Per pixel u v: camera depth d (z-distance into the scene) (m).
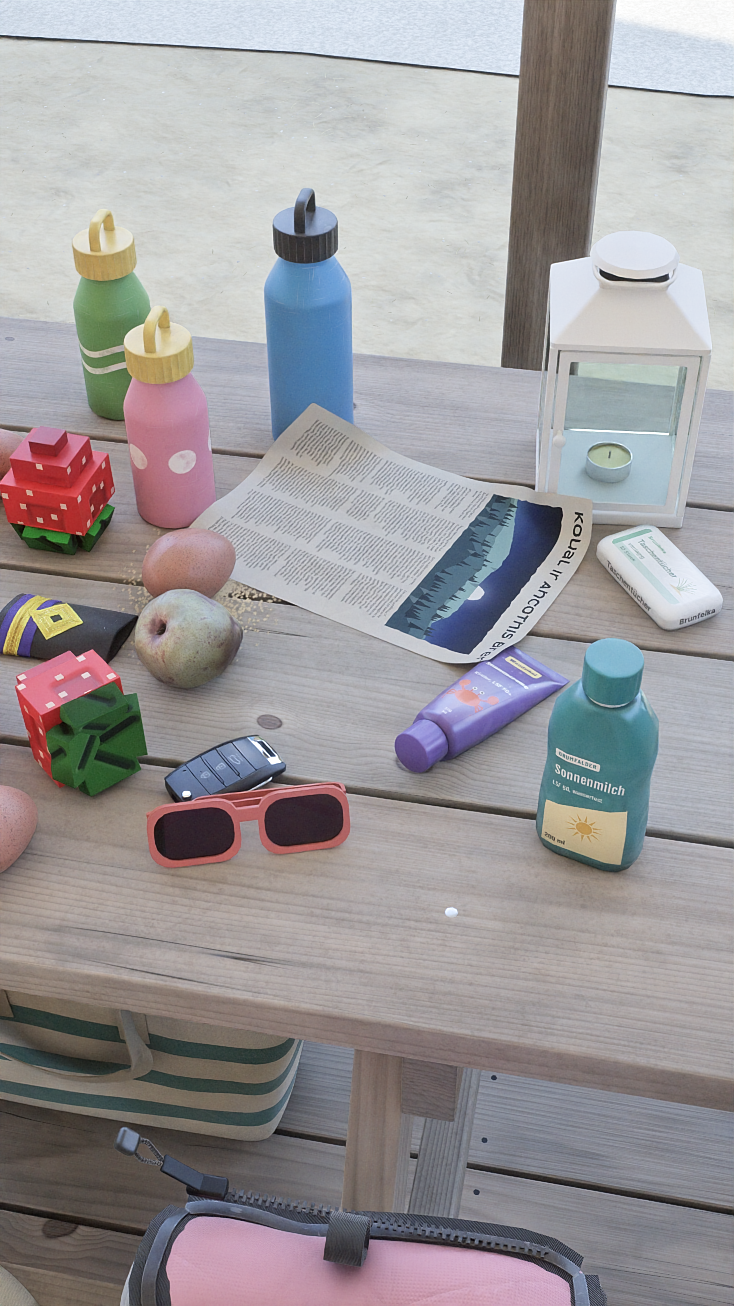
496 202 3.244
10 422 1.366
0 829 0.962
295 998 0.926
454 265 3.058
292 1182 1.639
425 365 1.429
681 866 0.998
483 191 3.281
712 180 3.312
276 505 1.276
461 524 1.256
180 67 3.763
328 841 1.008
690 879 0.990
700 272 1.214
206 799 0.989
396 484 1.296
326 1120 1.692
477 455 1.326
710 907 0.974
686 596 1.157
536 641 1.155
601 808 0.952
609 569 1.202
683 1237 1.593
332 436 1.311
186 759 1.069
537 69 1.579
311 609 1.181
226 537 1.245
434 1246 0.742
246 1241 0.746
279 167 3.370
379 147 3.438
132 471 1.239
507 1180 1.640
